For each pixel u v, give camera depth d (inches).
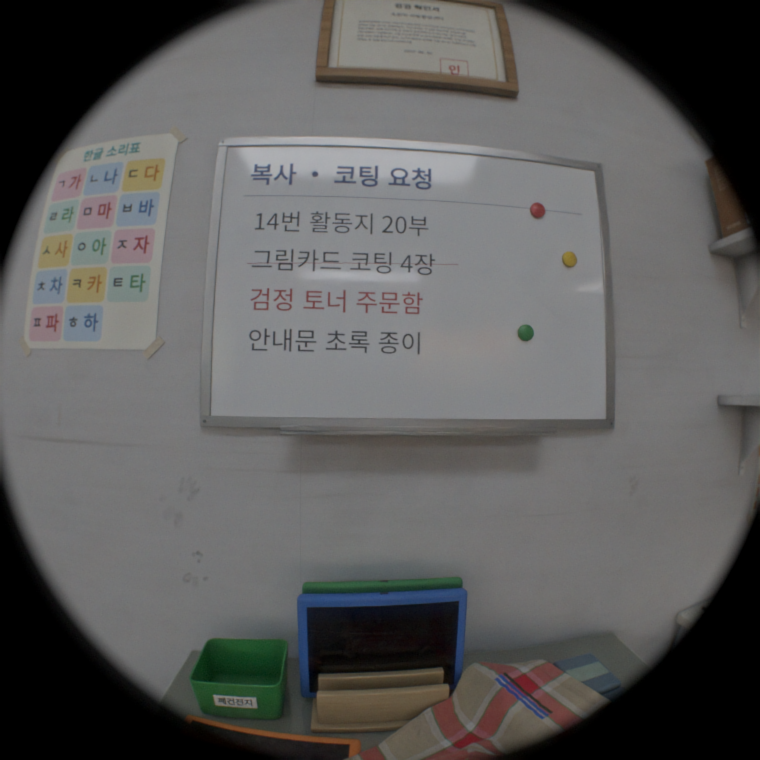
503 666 18.45
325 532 22.99
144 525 22.23
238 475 22.75
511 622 23.57
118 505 22.15
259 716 15.80
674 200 25.42
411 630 18.11
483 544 23.61
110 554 21.98
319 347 22.85
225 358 22.46
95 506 22.02
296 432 20.55
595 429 24.34
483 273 23.66
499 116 24.63
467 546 23.54
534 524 23.87
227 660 19.05
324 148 23.25
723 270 25.56
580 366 23.91
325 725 15.64
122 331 22.46
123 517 22.14
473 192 23.80
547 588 23.80
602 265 24.24
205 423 22.10
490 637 23.45
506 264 23.79
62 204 22.34
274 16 23.83
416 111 24.23
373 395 22.97
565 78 25.16
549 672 17.37
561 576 23.89
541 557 23.84
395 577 23.18
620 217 24.99
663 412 24.74
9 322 21.88
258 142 22.83
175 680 17.88
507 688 16.47
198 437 22.66
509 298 23.73
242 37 23.62
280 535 22.80
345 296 23.05
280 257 22.86
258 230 22.82
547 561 23.86
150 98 23.04
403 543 23.28
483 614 23.47
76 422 22.12
